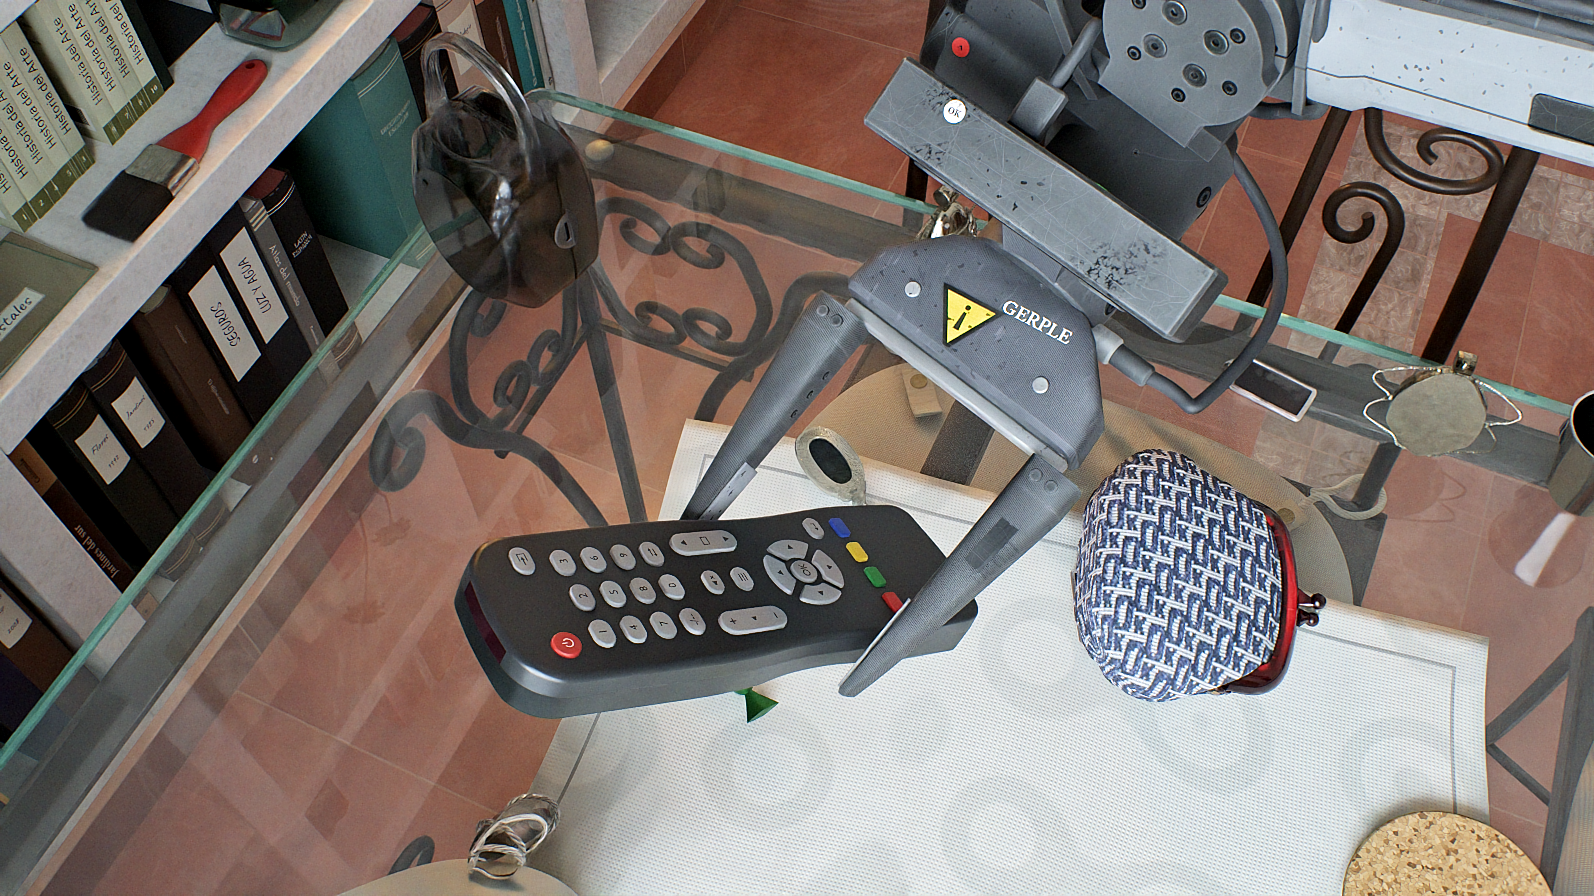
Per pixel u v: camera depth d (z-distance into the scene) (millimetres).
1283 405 731
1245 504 661
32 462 1170
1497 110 394
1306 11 409
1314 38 413
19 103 1124
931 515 701
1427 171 1866
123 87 1221
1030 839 609
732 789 625
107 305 1147
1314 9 407
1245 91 433
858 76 1994
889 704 646
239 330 1363
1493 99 392
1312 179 877
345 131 1479
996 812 616
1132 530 633
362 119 1450
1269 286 954
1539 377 1670
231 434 1409
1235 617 631
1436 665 648
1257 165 1878
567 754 636
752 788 625
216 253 1300
